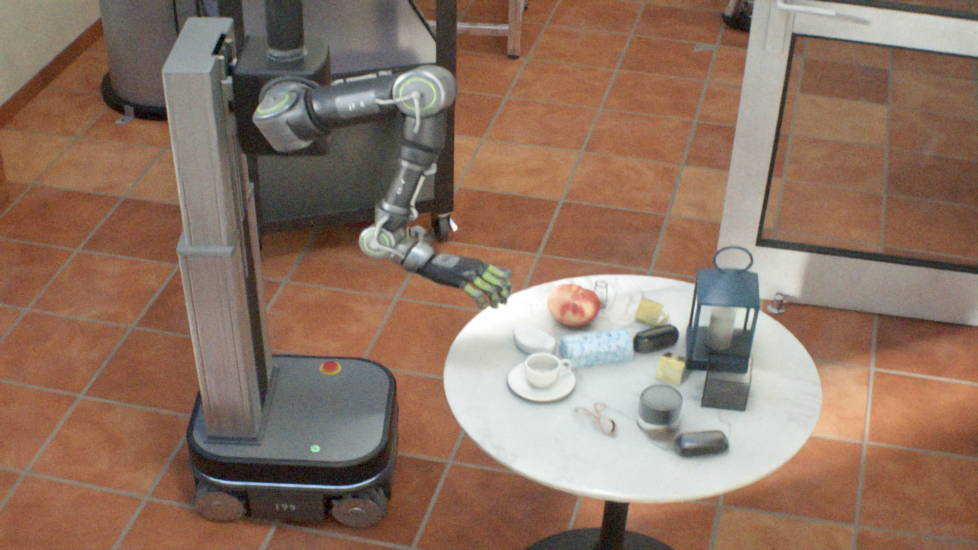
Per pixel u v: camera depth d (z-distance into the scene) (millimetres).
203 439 3094
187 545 3155
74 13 4995
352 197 3990
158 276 3988
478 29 5002
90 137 4615
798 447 2437
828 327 3826
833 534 3197
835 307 3883
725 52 5152
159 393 3580
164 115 4687
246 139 2613
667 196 4348
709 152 4565
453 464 3386
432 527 3215
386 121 4337
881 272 3770
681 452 2397
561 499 3292
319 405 3204
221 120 2600
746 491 3314
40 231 4168
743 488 3322
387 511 3255
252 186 2923
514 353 2638
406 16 3923
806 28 3332
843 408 3555
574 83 4932
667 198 4339
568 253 4097
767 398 2539
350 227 4196
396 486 3323
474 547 3166
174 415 3514
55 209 4264
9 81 4661
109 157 4512
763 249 3802
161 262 4045
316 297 3916
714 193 4366
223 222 2704
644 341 2621
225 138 2646
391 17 3917
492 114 4747
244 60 2547
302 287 3953
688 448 2391
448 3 3558
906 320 3855
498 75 4973
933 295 3784
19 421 3483
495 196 4338
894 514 3247
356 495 3148
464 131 4653
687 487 2354
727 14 5261
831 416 3530
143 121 4700
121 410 3525
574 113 4758
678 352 2644
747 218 3744
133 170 4448
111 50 4643
